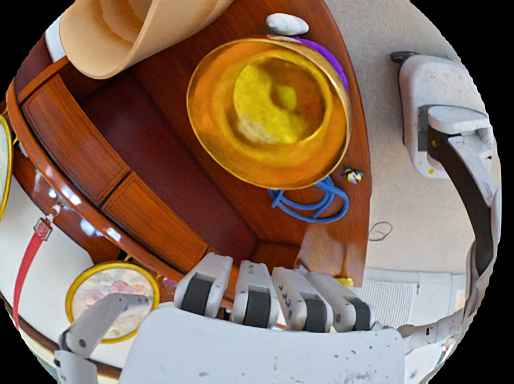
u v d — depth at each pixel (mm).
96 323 52
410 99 383
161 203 267
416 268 1519
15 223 182
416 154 498
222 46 134
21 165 172
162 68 319
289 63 201
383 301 1571
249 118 302
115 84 330
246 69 230
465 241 818
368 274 1966
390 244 1481
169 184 477
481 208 147
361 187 344
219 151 291
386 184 1057
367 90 701
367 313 50
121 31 158
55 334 207
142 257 221
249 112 295
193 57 276
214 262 82
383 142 863
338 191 365
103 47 147
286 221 588
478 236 155
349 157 308
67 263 294
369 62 582
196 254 319
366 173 312
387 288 1640
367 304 53
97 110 308
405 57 368
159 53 287
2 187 99
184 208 516
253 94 268
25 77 108
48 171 125
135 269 275
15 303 74
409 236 1262
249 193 559
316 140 264
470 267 171
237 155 308
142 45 96
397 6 218
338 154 206
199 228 559
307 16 155
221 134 295
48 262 252
